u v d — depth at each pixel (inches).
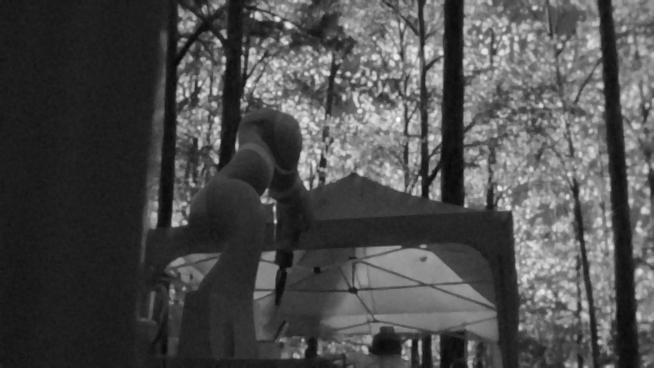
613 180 399.27
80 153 4.60
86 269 4.62
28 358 3.93
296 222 107.03
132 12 5.38
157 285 79.30
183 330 75.24
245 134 91.75
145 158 5.54
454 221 205.54
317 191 268.08
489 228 202.47
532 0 990.71
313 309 327.40
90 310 4.64
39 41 4.15
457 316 317.11
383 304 318.28
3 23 3.80
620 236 389.32
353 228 212.60
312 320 333.21
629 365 370.14
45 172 4.19
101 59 4.90
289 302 326.82
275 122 93.74
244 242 78.61
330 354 839.30
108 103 4.99
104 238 4.87
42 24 4.19
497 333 310.53
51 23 4.28
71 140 4.49
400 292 309.79
